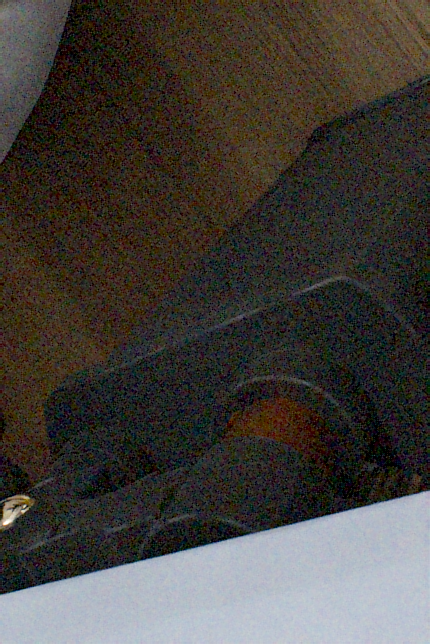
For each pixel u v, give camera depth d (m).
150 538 0.067
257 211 0.127
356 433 0.078
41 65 0.129
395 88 0.154
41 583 0.075
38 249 0.179
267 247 0.106
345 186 0.115
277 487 0.069
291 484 0.070
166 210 0.171
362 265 0.082
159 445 0.089
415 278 0.088
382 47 0.153
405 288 0.086
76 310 0.181
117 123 0.168
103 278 0.178
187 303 0.101
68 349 0.185
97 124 0.169
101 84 0.166
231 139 0.164
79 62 0.166
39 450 0.194
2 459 0.096
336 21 0.153
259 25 0.156
